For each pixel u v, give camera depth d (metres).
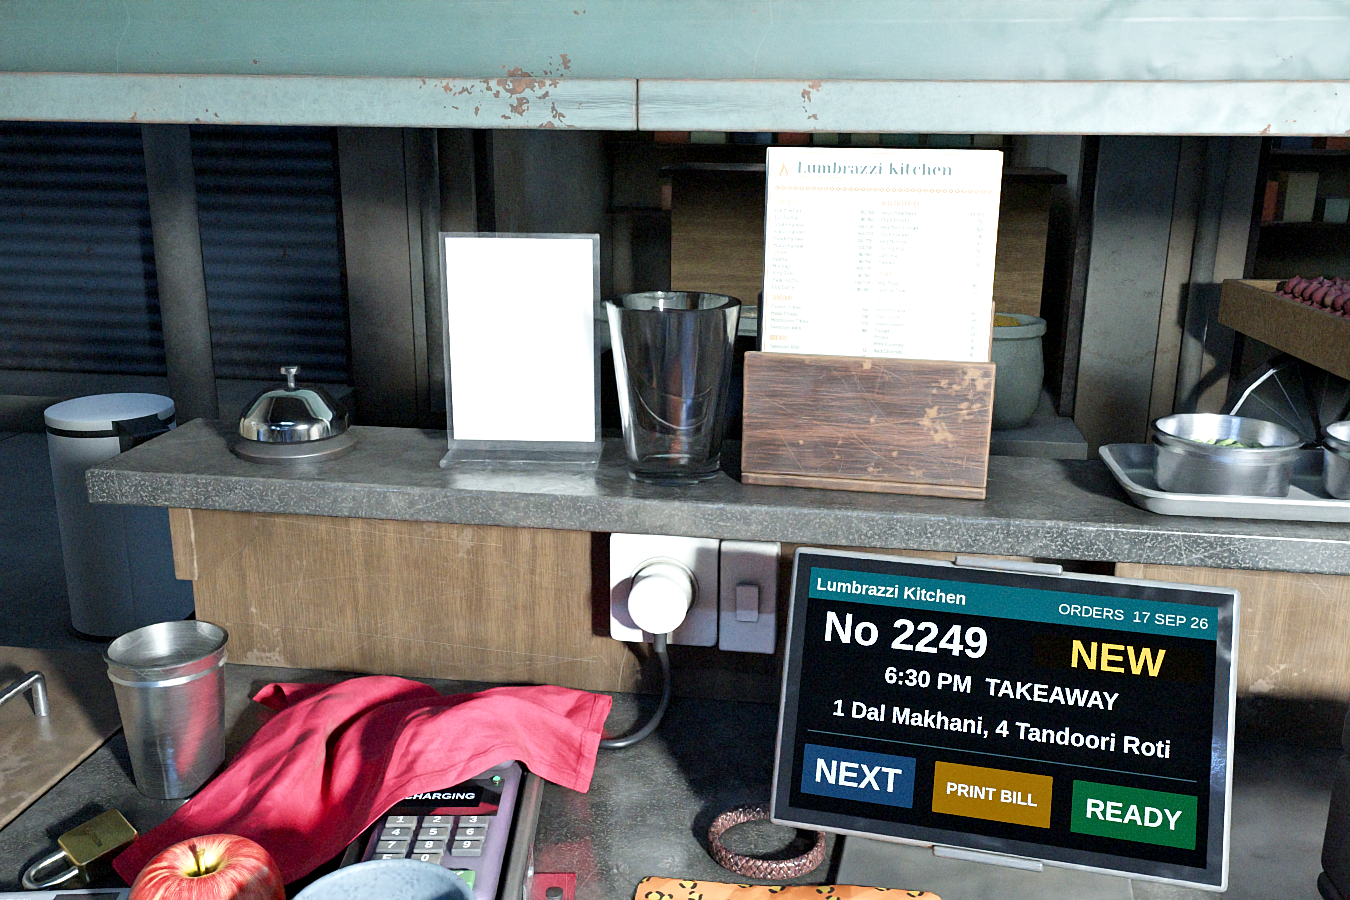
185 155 4.542
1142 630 0.690
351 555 0.968
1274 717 0.894
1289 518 0.758
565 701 0.910
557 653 0.965
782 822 0.719
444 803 0.737
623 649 0.955
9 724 0.912
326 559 0.972
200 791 0.812
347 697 0.867
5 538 3.955
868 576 0.728
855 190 0.799
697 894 0.718
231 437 0.929
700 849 0.765
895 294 0.806
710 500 0.792
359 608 0.979
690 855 0.759
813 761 0.719
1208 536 0.745
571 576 0.945
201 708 0.806
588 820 0.795
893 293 0.806
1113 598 0.696
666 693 0.911
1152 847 0.672
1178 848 0.670
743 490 0.813
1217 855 0.665
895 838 0.704
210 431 0.945
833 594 0.731
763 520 0.784
